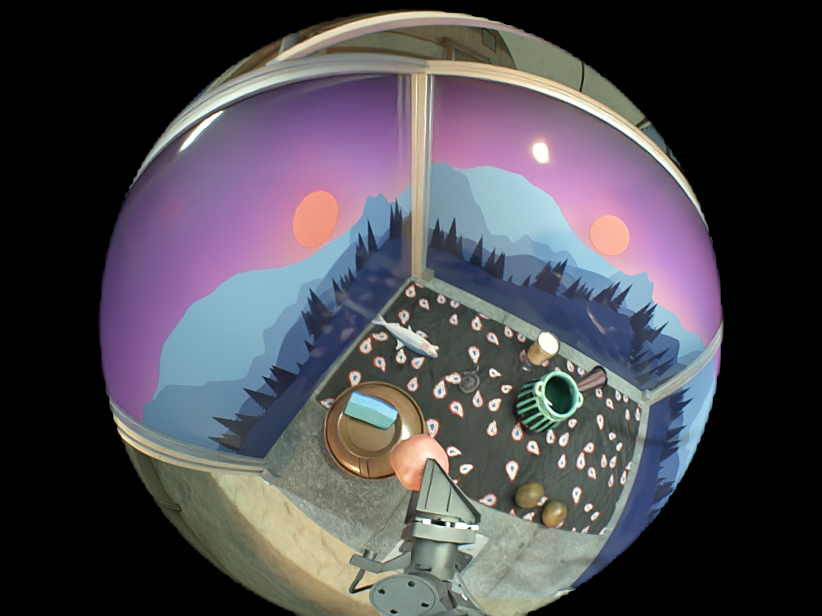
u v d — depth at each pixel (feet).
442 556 0.536
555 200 1.389
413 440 0.950
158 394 0.621
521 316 2.524
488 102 1.065
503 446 1.799
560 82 6.241
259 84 0.363
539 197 1.457
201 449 0.929
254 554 2.367
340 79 0.709
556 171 1.212
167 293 0.594
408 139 1.494
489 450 1.800
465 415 1.991
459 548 1.275
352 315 2.139
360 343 2.401
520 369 2.222
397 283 2.675
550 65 4.686
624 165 0.798
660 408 1.521
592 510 1.272
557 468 1.629
